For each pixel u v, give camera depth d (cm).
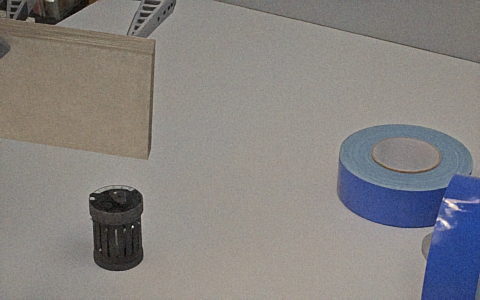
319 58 159.3
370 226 123.8
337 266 117.4
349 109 146.6
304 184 130.9
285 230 122.8
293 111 145.9
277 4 171.2
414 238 121.9
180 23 168.7
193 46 162.0
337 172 133.3
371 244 120.8
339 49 162.0
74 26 167.2
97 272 115.7
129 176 131.7
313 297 112.8
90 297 112.2
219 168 133.6
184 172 132.7
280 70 155.9
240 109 146.1
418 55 160.8
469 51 159.1
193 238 121.2
